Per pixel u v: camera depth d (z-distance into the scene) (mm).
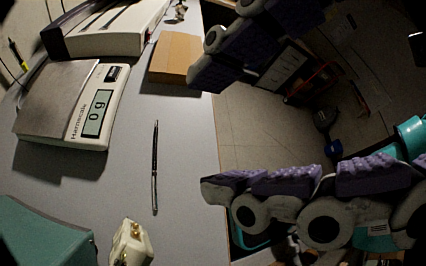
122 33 186
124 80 193
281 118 1614
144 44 253
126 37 197
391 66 594
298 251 637
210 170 209
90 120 139
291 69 1385
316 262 651
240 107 1419
